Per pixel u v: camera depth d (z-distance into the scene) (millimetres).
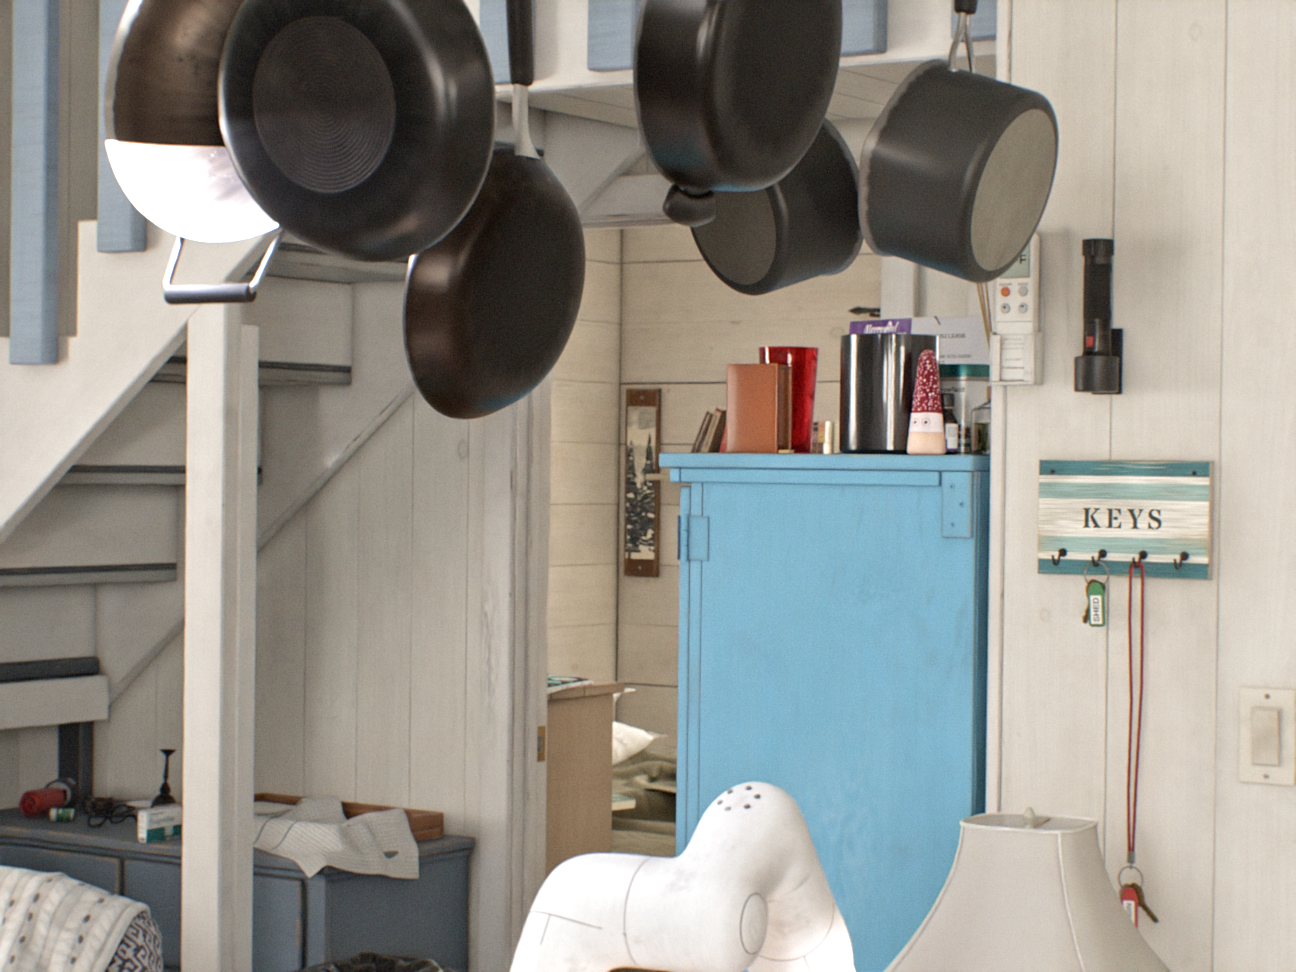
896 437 3588
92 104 5968
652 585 8997
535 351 2669
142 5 2228
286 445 5612
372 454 5539
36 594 5762
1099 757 3369
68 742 5951
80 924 4221
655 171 5160
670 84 2068
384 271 5221
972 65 2534
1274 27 3242
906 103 2463
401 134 1950
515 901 5355
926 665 3506
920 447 3538
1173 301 3314
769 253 2558
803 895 2010
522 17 2623
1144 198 3334
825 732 3588
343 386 5528
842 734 3574
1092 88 3371
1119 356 3348
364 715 5553
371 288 5488
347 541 5576
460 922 5374
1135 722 3343
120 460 5302
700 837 1968
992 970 2694
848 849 3569
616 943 1950
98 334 4869
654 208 5138
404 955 5228
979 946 2715
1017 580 3430
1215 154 3284
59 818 5513
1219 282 3282
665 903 1929
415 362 2571
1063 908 2707
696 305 8899
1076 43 3383
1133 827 3306
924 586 3507
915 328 4837
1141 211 3337
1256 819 3258
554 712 5663
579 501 8879
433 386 2593
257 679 5711
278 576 5678
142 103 2231
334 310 5465
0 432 5006
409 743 5490
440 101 1934
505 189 2574
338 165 1984
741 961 1927
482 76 1948
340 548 5586
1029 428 3420
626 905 1943
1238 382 3268
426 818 5318
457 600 5421
